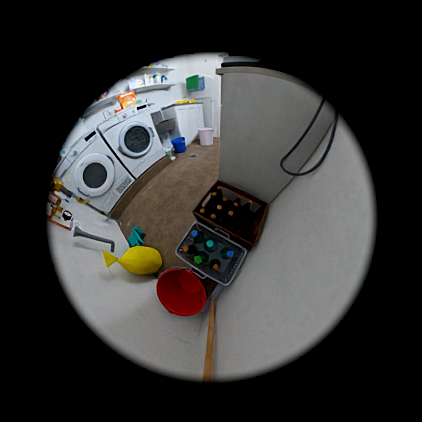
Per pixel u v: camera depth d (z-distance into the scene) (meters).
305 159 0.185
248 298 0.207
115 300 0.138
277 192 0.416
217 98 0.745
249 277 0.299
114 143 0.354
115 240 0.503
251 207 0.679
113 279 0.222
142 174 0.884
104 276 0.183
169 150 1.101
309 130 0.093
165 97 0.519
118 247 0.475
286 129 0.149
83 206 0.286
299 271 0.110
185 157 1.216
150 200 0.869
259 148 0.284
